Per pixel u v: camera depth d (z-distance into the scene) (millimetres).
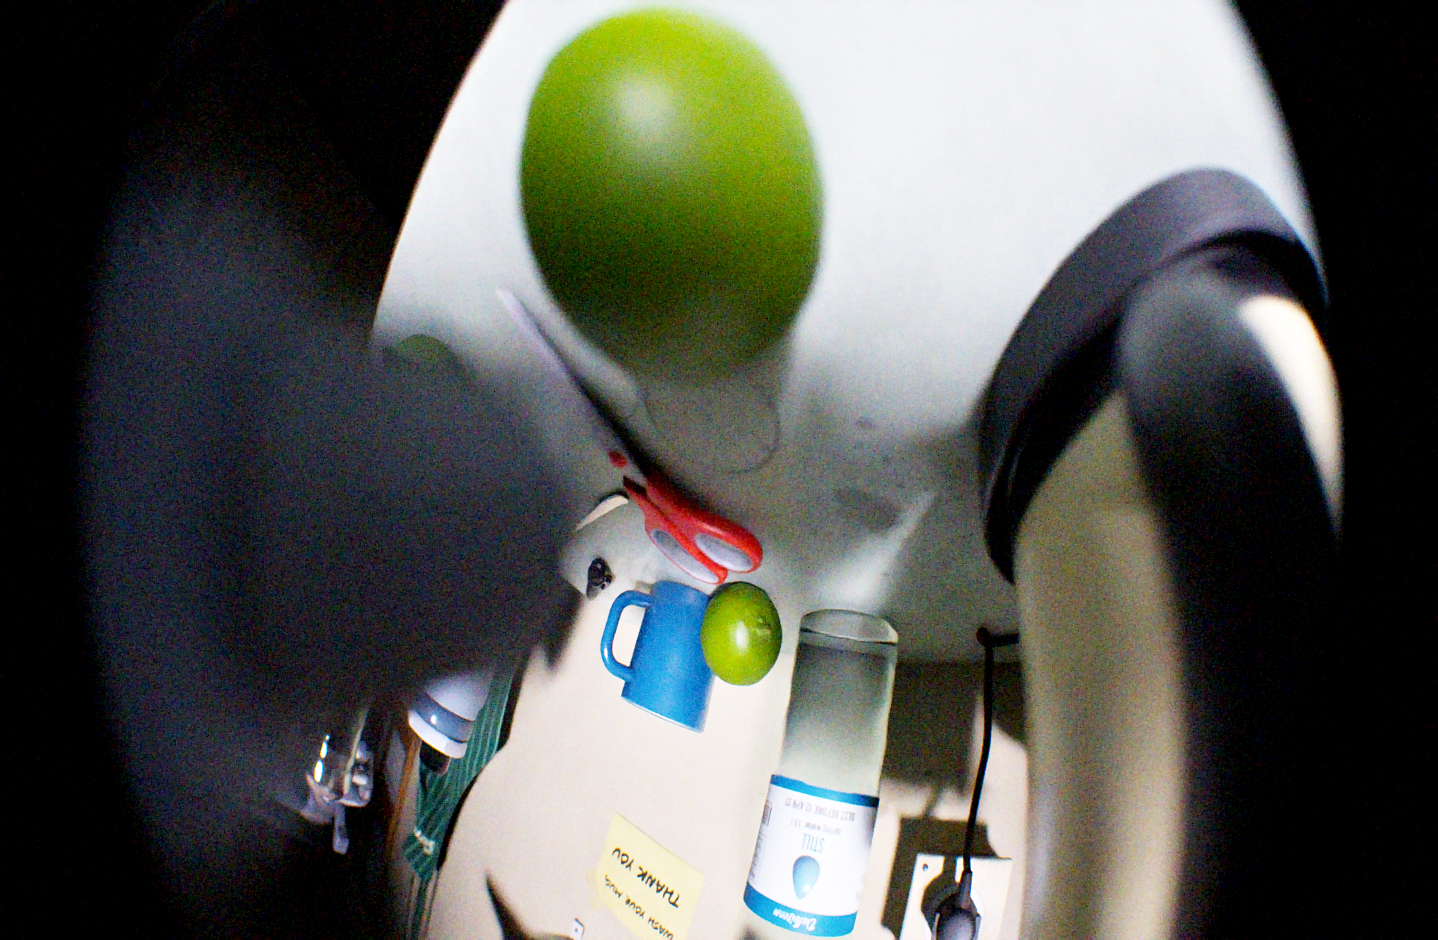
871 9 55
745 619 256
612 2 68
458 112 95
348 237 987
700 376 75
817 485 181
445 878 472
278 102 568
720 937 277
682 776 396
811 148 56
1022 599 95
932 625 251
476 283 155
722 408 166
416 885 493
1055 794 55
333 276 950
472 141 103
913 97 65
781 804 218
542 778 494
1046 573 78
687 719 293
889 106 69
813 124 79
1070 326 65
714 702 425
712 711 421
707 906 302
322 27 551
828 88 72
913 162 76
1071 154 51
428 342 177
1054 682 67
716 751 393
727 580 302
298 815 770
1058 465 77
